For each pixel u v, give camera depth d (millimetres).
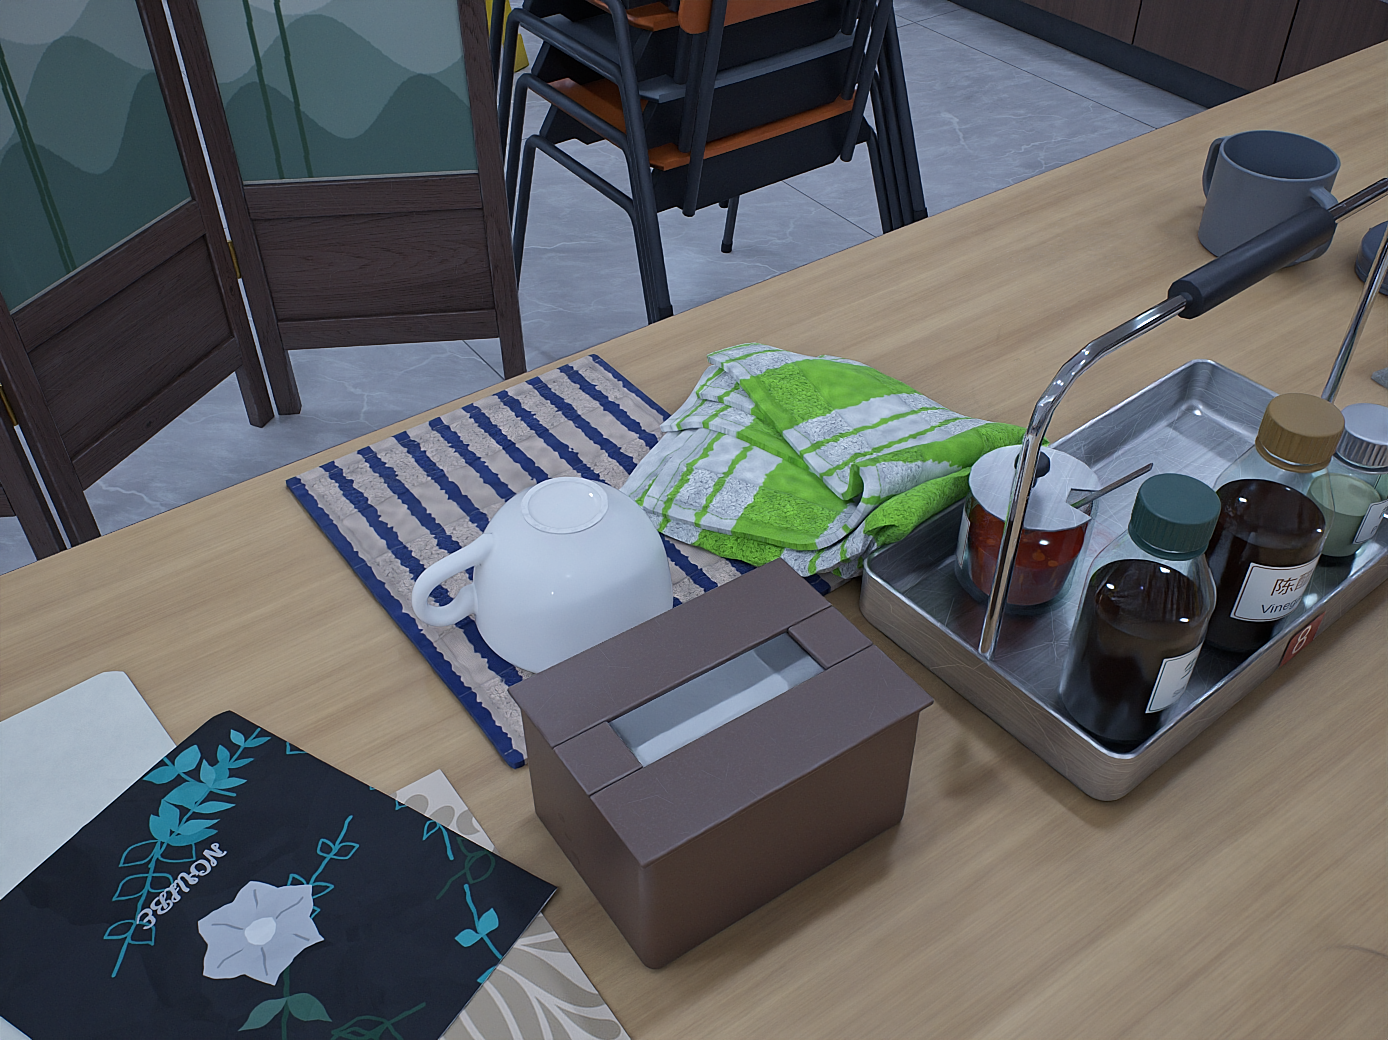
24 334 1595
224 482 1955
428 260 1932
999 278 930
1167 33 2824
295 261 1913
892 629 654
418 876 562
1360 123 1115
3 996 519
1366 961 530
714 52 1595
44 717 631
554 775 533
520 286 2366
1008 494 645
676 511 714
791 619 564
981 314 895
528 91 3008
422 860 567
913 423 748
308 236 1889
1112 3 2909
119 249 1696
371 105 1772
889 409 759
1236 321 886
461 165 1840
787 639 586
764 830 513
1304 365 846
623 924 531
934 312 898
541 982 526
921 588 688
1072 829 579
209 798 594
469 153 1829
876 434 742
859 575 687
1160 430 788
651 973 529
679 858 488
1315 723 623
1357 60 1215
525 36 3258
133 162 1687
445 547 716
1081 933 541
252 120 1770
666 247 2467
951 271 938
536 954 535
